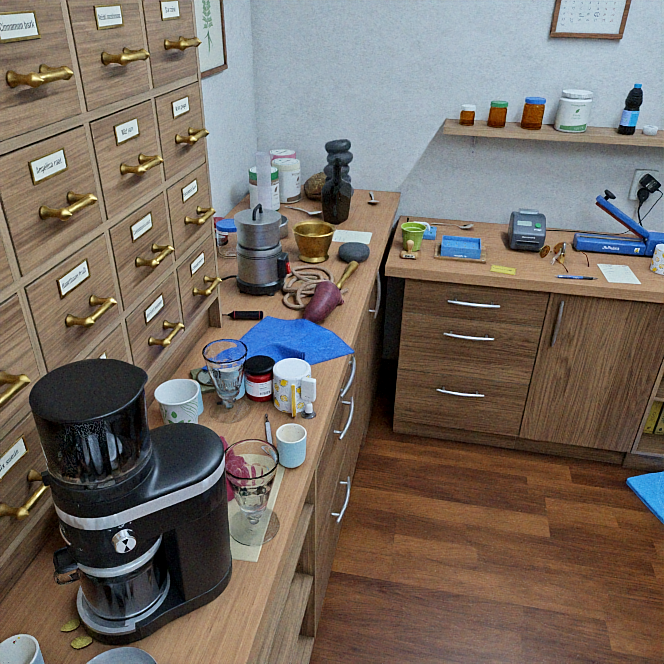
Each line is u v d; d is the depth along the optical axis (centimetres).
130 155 100.6
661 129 223.9
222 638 82.0
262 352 141.5
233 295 168.6
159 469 74.2
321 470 144.4
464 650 175.4
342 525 213.8
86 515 69.0
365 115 241.0
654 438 240.3
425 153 243.9
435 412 242.9
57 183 82.7
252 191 223.1
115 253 99.4
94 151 90.8
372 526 213.7
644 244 221.5
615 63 216.2
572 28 212.4
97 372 69.8
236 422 121.1
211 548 81.7
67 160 84.3
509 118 231.6
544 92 225.0
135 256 106.0
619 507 224.1
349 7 223.2
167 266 118.9
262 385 124.5
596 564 202.1
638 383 219.5
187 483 73.8
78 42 83.9
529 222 224.5
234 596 87.5
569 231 244.3
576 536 212.0
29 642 75.5
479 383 232.2
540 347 219.7
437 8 218.1
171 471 74.2
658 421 239.5
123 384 68.0
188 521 76.7
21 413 81.1
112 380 68.6
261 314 155.9
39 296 81.7
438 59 226.2
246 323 155.3
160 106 108.9
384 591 191.4
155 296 115.3
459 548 206.4
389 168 249.6
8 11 70.7
